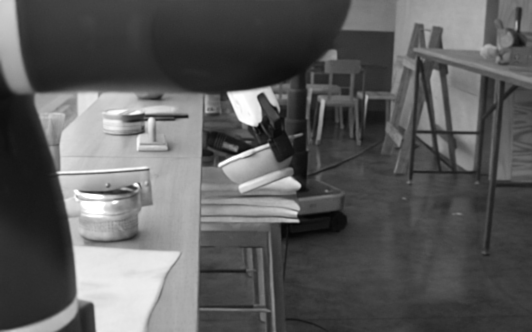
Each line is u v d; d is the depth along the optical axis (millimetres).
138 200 1027
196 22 369
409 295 3738
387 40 9195
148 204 1059
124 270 908
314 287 3809
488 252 4390
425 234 4743
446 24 7181
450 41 7063
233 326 3321
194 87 407
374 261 4220
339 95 8496
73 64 383
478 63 4524
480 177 6378
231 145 2983
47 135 1347
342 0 398
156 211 1166
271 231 2223
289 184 2246
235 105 1204
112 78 397
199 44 376
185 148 1656
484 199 5650
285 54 390
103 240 1007
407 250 4424
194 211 1173
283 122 8878
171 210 1174
